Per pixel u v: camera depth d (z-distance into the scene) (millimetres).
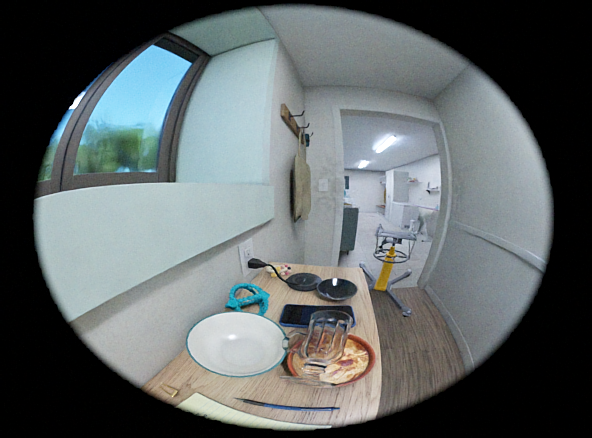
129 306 92
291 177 832
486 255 488
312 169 1236
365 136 2430
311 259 1415
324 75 818
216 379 84
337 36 250
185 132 504
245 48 322
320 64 651
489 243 481
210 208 247
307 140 930
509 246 276
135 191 114
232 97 426
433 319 710
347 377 88
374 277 1635
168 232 165
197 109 468
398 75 572
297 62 637
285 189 739
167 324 138
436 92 580
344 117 1740
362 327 226
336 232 1294
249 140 455
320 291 353
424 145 2226
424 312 844
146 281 133
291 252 922
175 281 183
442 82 379
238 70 382
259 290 286
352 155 4121
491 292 307
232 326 210
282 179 685
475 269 565
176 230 178
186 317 182
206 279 255
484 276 443
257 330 210
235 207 322
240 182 494
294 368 117
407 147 2620
